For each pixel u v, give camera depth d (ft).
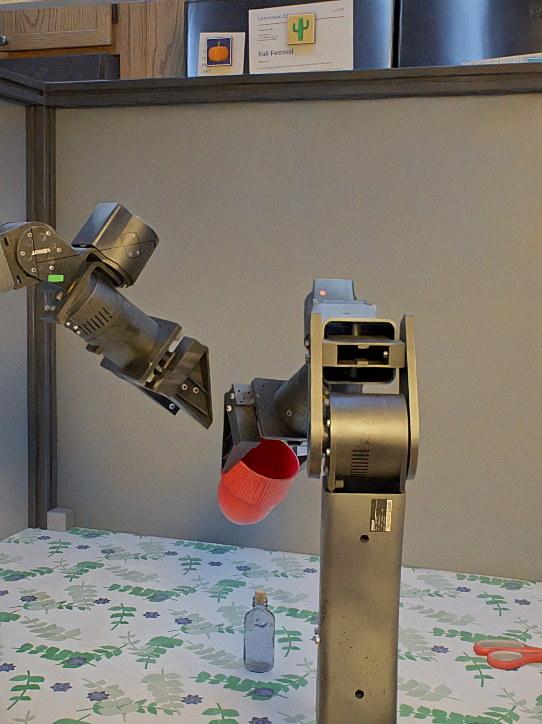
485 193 5.108
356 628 2.376
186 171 5.622
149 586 5.012
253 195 5.508
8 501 5.810
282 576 5.212
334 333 2.614
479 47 5.938
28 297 5.876
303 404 3.377
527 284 5.085
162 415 5.814
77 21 8.696
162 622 4.524
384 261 5.309
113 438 5.932
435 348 5.266
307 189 5.407
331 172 5.355
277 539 5.657
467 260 5.170
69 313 3.192
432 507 5.353
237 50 6.455
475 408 5.229
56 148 5.870
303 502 5.586
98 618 4.557
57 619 4.535
